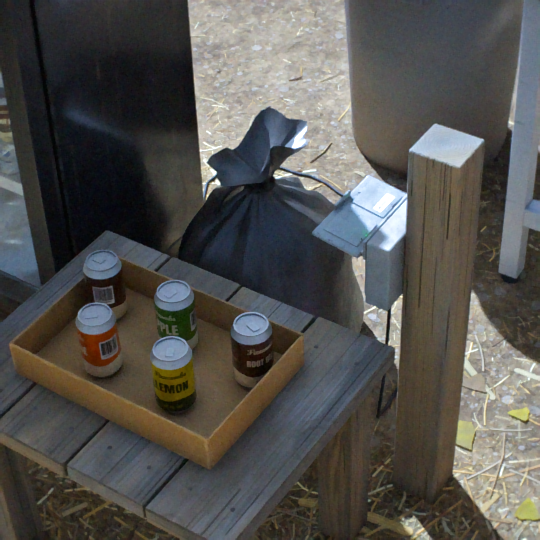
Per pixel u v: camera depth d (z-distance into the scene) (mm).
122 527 2407
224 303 2112
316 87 3555
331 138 3362
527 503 2410
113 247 2340
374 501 2435
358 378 2063
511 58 3050
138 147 2617
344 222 2115
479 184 2002
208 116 3463
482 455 2512
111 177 2572
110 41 2405
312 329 2155
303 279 2506
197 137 2802
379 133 3176
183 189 2828
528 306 2839
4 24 2157
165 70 2601
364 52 3049
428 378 2219
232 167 2462
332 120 3427
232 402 2025
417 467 2383
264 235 2495
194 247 2544
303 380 2065
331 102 3494
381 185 2193
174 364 1932
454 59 2952
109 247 2340
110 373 2061
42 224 2446
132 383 2065
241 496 1886
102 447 1968
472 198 1996
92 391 1987
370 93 3116
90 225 2567
